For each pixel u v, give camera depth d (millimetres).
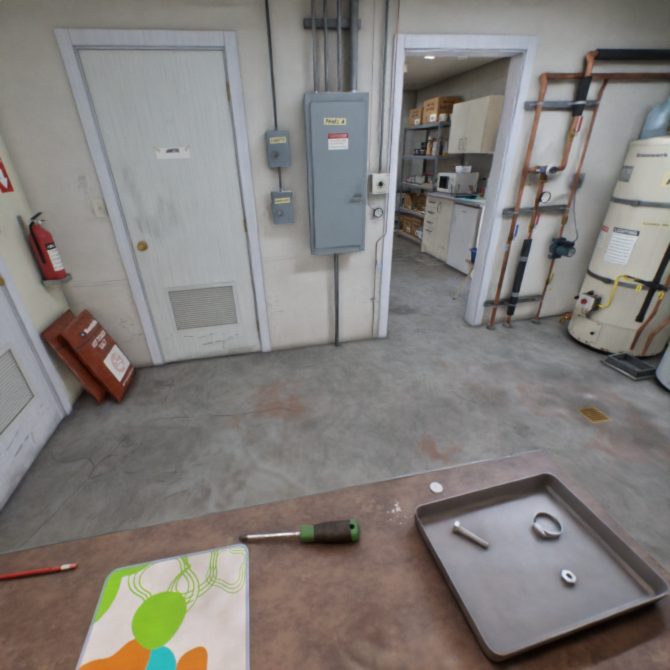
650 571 521
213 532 630
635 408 2166
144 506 1672
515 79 2401
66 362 2291
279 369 2699
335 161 2262
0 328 1809
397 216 6648
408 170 6819
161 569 574
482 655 465
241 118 2159
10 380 1848
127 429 2155
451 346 2921
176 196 2299
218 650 477
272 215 2468
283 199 2352
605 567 552
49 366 2151
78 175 2144
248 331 2838
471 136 4445
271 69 2056
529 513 637
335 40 2087
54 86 1939
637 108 2623
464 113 4527
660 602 511
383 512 653
